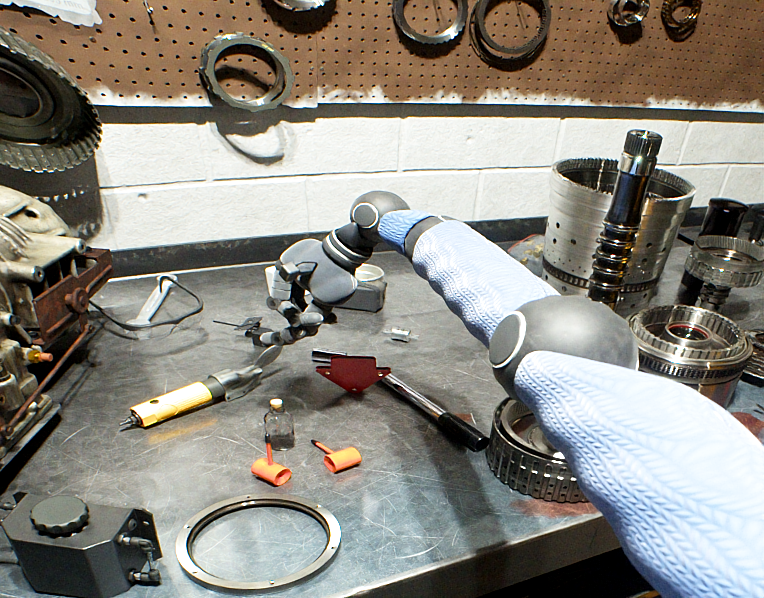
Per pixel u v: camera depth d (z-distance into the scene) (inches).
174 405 45.24
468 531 41.90
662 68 70.51
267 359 49.58
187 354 52.11
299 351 54.55
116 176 54.11
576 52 64.73
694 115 78.44
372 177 65.21
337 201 65.17
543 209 77.41
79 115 48.96
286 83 51.51
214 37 49.48
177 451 43.75
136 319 53.89
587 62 66.04
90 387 47.44
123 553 33.63
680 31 68.32
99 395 46.91
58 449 42.29
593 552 47.73
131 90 49.68
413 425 49.27
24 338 41.34
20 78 46.06
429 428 49.27
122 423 43.82
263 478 42.41
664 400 17.80
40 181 51.77
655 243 56.54
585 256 56.69
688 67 71.91
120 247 58.13
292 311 40.51
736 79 76.00
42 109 47.46
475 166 69.65
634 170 33.25
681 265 79.67
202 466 43.03
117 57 48.13
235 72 52.10
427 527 41.69
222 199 59.72
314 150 60.67
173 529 38.78
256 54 51.93
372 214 36.38
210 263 62.75
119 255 58.10
